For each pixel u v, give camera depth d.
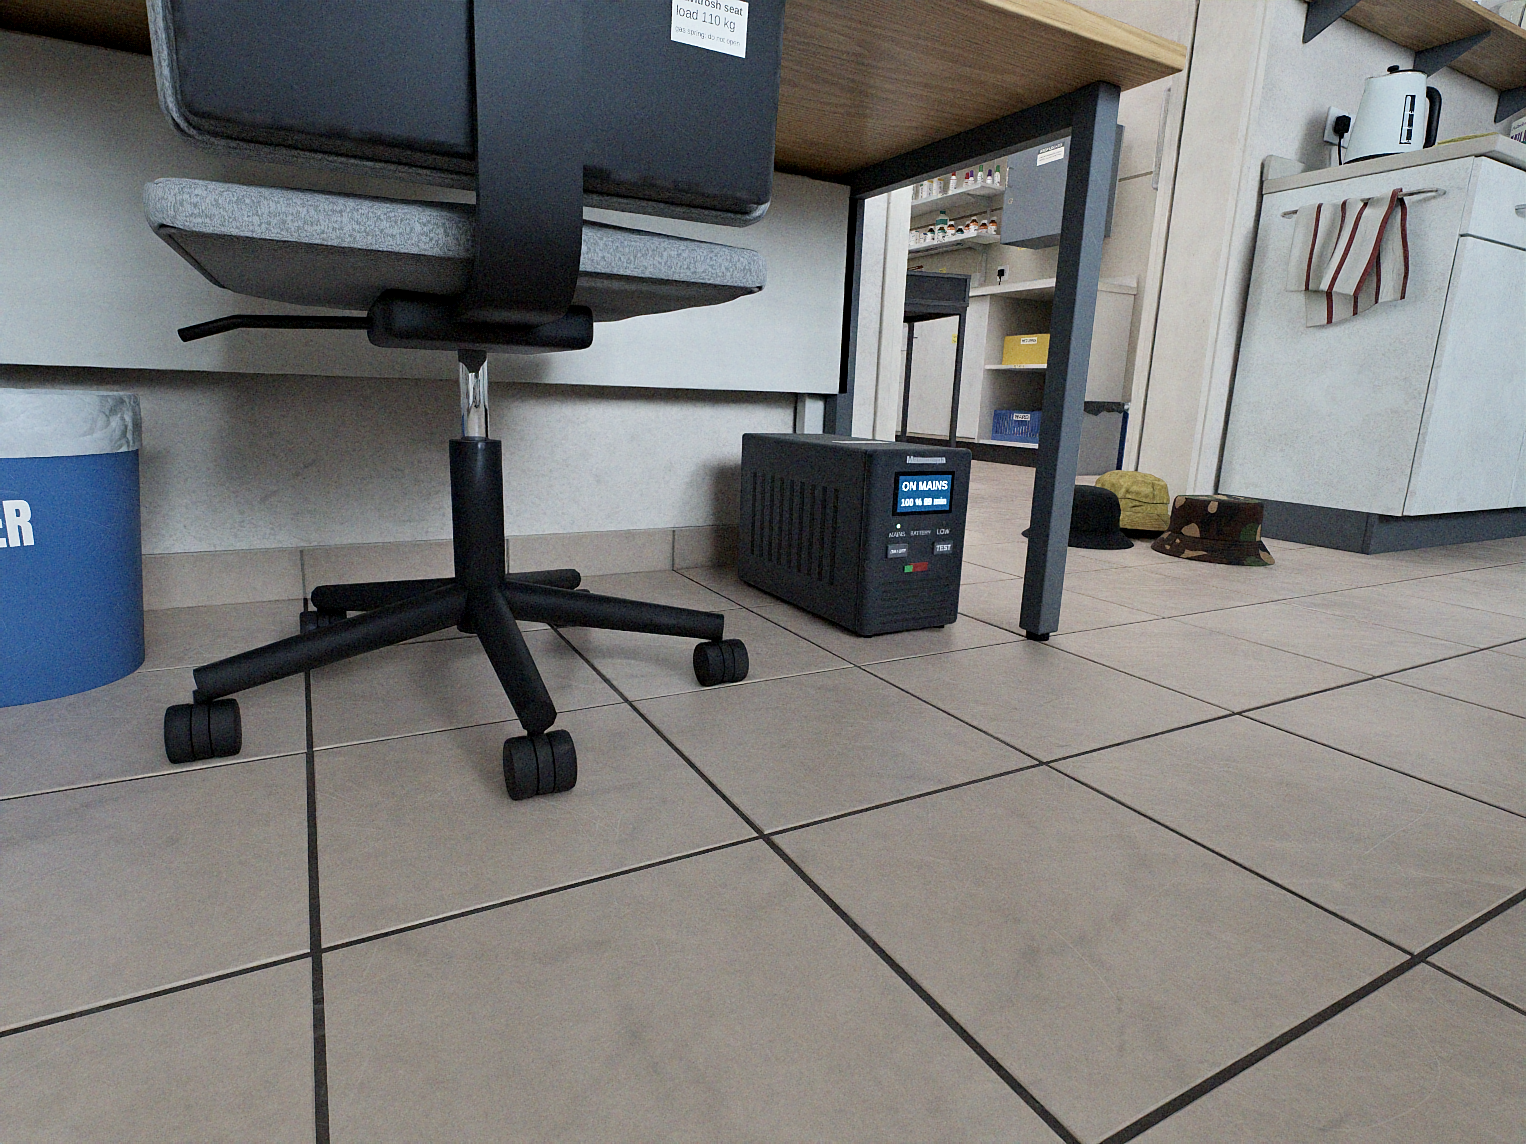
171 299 1.026
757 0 0.616
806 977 0.473
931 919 0.530
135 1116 0.370
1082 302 1.050
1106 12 4.114
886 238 1.604
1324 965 0.499
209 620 1.112
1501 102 2.573
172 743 0.682
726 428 1.528
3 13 0.916
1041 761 0.772
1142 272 4.043
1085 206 1.023
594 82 0.581
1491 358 1.901
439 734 0.780
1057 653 1.100
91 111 0.955
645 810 0.654
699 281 0.707
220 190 0.540
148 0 0.487
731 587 1.404
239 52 0.488
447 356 1.191
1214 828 0.657
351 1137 0.364
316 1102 0.382
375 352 1.146
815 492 1.198
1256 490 2.170
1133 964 0.494
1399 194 1.797
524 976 0.466
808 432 1.563
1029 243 4.422
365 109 0.525
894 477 1.087
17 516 0.774
